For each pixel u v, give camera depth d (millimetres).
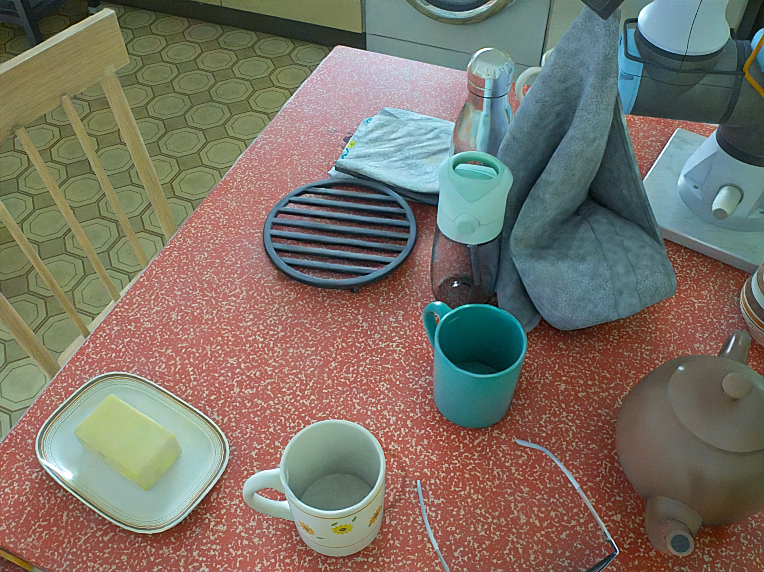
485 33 2216
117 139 2210
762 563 581
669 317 756
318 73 1079
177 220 1961
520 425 673
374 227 854
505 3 2075
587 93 601
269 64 2481
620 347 731
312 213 846
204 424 664
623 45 729
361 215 868
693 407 538
